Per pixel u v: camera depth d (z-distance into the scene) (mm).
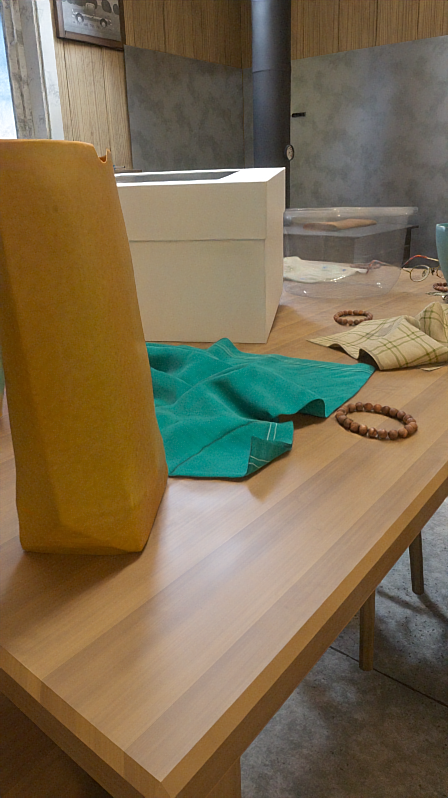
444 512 1655
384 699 1062
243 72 2860
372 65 2453
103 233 263
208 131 2764
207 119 2740
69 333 244
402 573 1406
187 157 2691
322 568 290
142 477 305
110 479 279
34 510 288
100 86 2256
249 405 455
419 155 2452
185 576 287
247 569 291
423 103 2373
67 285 239
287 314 835
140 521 301
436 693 1069
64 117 2162
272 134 2183
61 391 250
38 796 465
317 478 377
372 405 479
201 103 2684
